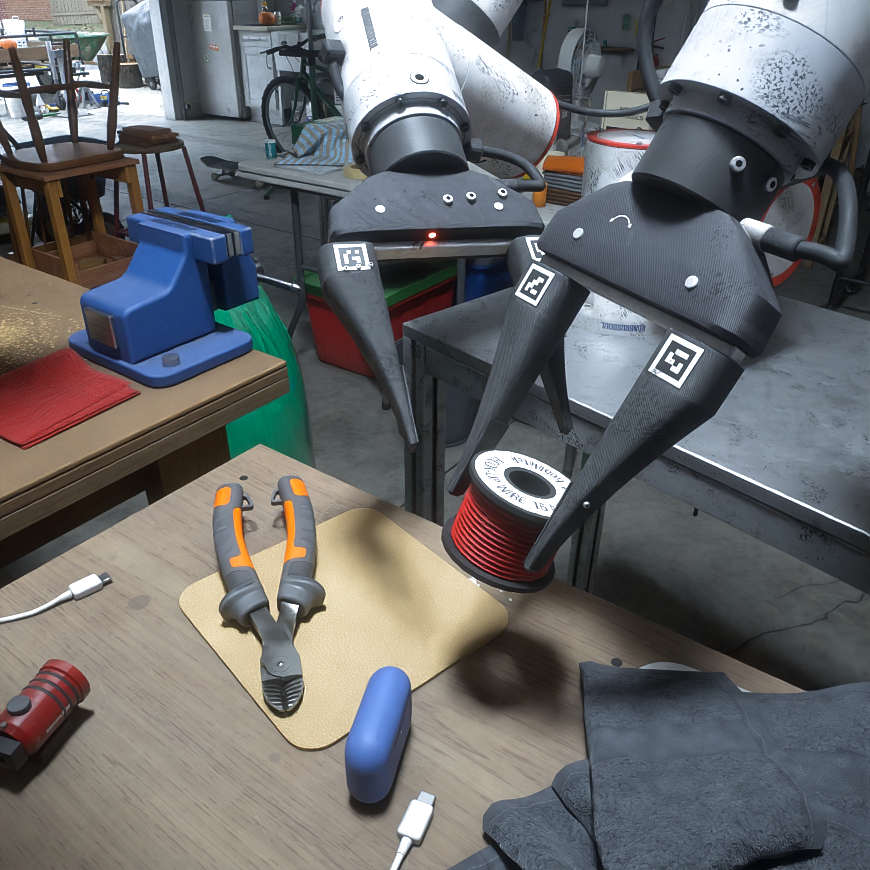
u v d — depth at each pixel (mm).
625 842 309
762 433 708
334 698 417
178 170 5802
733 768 345
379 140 465
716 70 304
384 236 439
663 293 322
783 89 296
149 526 551
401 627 464
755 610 1754
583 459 1353
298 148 2470
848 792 336
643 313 340
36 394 706
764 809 306
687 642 458
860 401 764
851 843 313
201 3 7471
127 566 513
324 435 2418
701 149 314
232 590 457
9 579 1528
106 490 766
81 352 793
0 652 446
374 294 416
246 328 1324
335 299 417
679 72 319
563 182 1967
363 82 471
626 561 1902
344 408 2571
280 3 7703
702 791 330
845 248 287
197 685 427
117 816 358
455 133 471
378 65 468
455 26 527
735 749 358
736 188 314
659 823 312
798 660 1623
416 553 524
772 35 294
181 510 569
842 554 602
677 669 438
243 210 4783
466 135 495
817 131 305
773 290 311
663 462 706
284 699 411
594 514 1386
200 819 358
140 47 9926
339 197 2300
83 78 11585
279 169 2355
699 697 396
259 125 7654
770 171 316
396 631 461
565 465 2203
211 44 7532
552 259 389
